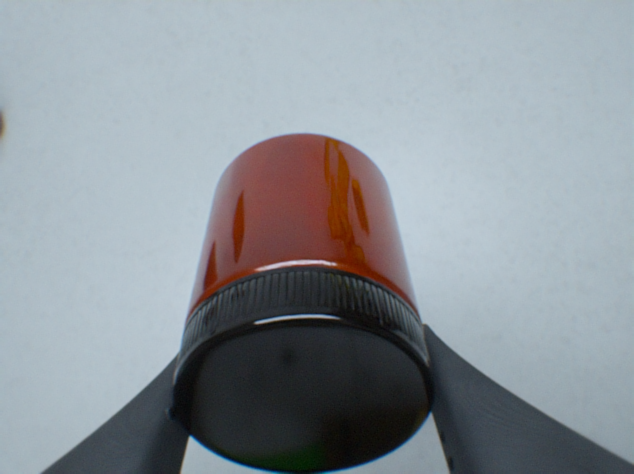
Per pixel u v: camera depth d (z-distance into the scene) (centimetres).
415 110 40.3
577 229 38.6
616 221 38.6
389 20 41.5
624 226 38.5
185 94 41.1
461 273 38.4
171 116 40.9
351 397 13.4
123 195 40.0
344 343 12.1
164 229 39.6
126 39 41.9
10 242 39.8
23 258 39.6
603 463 10.6
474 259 38.5
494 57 40.8
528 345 37.5
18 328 38.8
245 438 14.4
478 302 38.1
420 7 41.5
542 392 37.0
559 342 37.5
